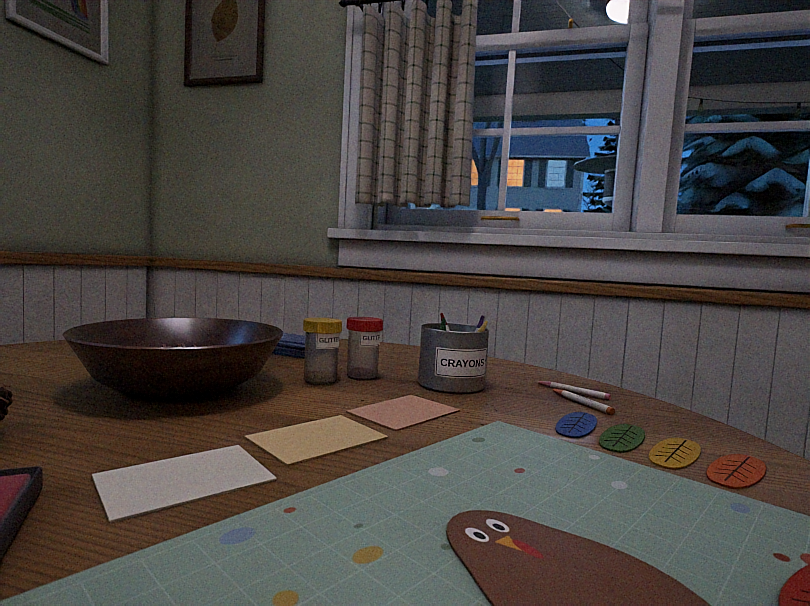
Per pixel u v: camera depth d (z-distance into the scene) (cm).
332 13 144.1
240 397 52.3
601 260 126.4
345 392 56.5
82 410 45.5
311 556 24.8
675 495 34.0
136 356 43.7
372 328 61.9
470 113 122.0
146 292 160.8
